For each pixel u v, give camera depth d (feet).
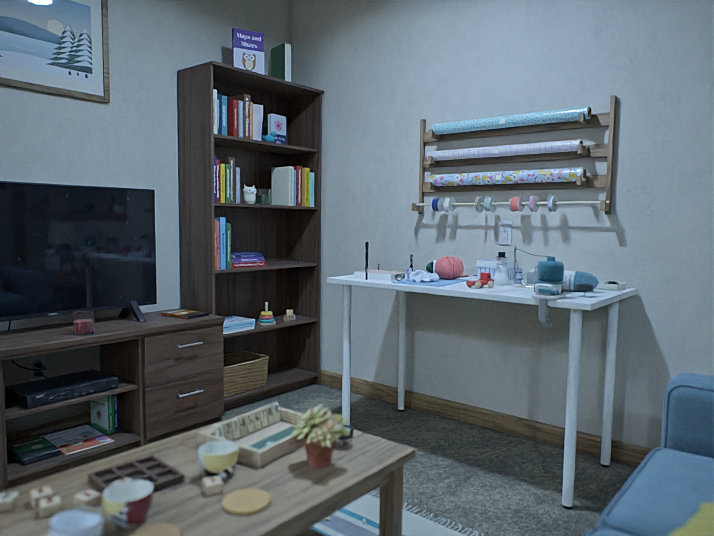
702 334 7.255
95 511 3.385
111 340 7.655
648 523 3.737
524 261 8.720
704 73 7.078
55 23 8.117
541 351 8.630
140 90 9.212
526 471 7.649
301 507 3.799
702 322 7.248
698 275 7.246
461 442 8.632
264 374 10.510
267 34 11.187
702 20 7.059
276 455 4.548
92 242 8.137
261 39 10.104
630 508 3.928
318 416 4.410
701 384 5.030
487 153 8.710
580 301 6.307
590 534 3.638
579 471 7.669
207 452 4.353
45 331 7.705
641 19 7.494
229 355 10.874
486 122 8.674
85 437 8.047
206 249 9.433
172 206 9.798
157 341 8.192
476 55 9.032
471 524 6.287
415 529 6.140
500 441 8.691
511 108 8.711
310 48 11.314
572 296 6.736
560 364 8.454
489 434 8.973
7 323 7.911
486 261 8.454
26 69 7.864
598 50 7.858
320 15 11.094
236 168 9.745
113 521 3.477
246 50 9.991
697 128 7.160
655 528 3.686
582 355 8.240
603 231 7.954
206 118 9.228
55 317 8.406
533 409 8.765
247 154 10.904
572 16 8.054
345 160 10.900
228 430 4.823
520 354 8.849
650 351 7.657
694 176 7.211
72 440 7.933
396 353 10.387
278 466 4.428
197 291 9.666
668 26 7.299
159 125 9.512
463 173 9.045
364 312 10.817
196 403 8.782
